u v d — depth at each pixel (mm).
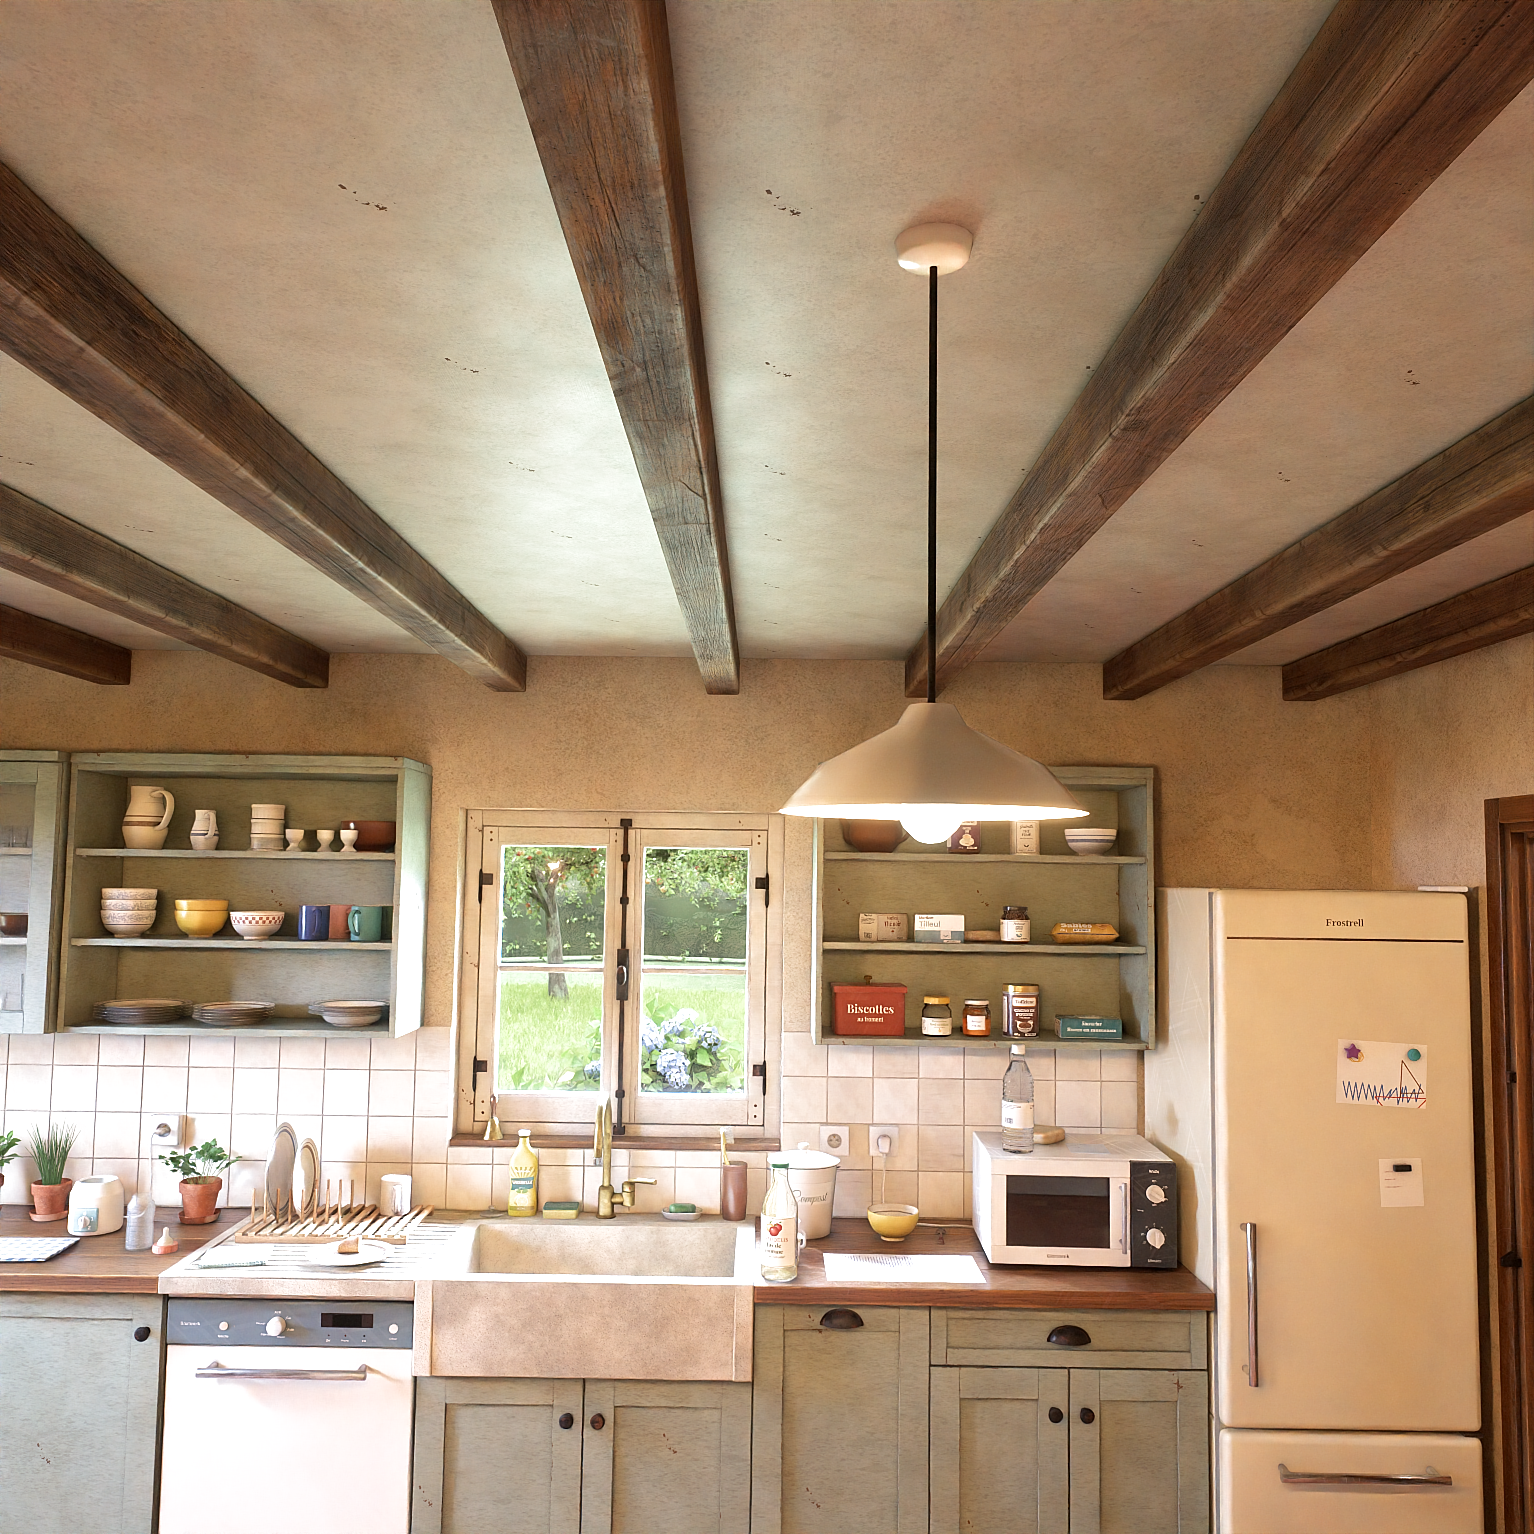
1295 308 1174
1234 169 1119
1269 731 3727
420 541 2478
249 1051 3660
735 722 3735
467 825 3805
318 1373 2986
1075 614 3065
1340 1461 2938
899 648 3552
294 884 3684
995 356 1563
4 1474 3028
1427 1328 2960
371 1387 3040
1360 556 2121
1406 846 3500
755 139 1110
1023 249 1297
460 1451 3028
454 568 2694
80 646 3469
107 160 1158
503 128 1099
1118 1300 3002
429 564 2662
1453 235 1256
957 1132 3635
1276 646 3438
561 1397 3029
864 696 3740
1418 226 1240
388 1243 3287
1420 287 1366
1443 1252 2973
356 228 1274
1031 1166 3178
